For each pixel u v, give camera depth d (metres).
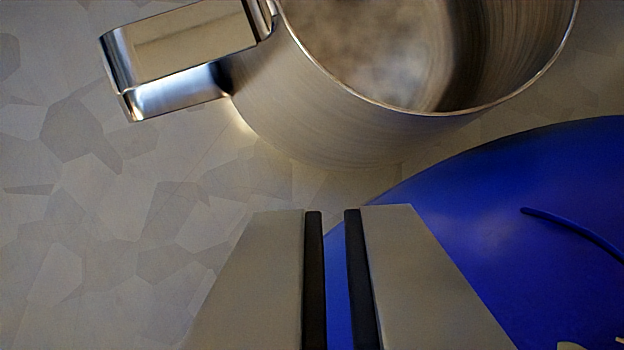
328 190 0.306
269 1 0.192
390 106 0.195
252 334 0.071
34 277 0.286
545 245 0.188
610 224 0.190
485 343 0.067
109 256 0.291
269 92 0.239
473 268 0.188
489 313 0.073
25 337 0.285
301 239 0.093
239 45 0.199
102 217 0.291
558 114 0.324
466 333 0.069
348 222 0.099
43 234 0.288
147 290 0.293
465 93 0.302
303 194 0.304
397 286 0.079
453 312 0.073
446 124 0.211
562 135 0.219
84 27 0.294
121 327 0.290
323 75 0.196
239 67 0.253
